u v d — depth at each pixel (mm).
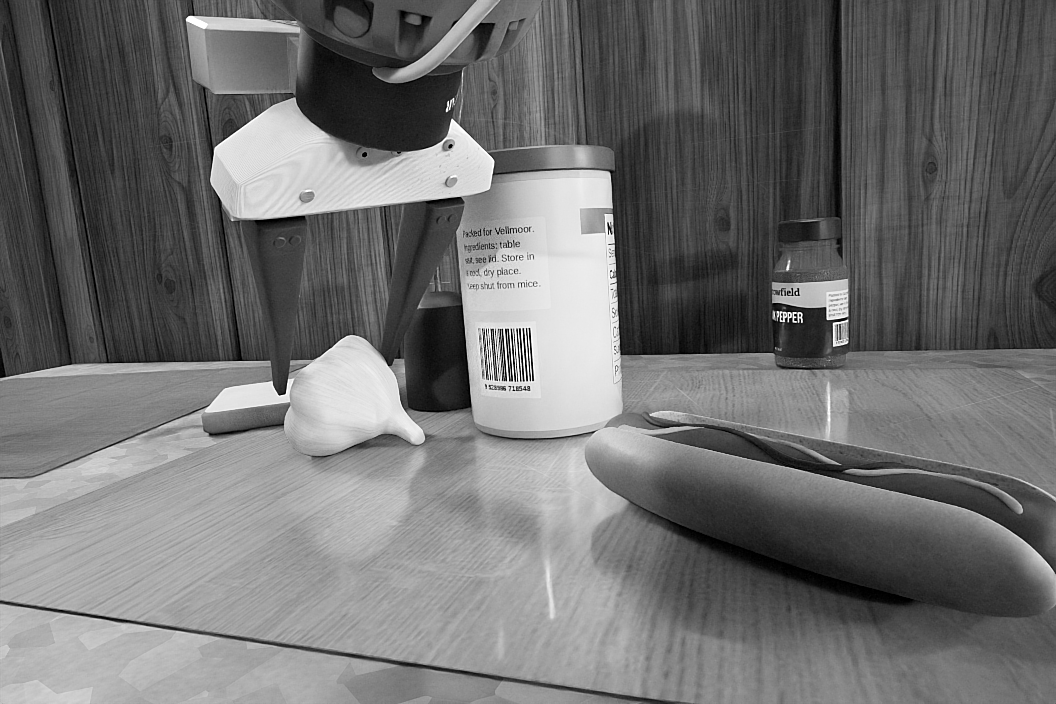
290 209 257
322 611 193
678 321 572
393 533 244
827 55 506
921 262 507
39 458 382
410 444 355
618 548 219
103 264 770
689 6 529
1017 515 155
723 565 203
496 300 339
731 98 530
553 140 581
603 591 193
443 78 241
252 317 712
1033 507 155
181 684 166
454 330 420
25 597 215
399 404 350
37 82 753
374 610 192
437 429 381
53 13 734
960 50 477
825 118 512
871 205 511
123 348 781
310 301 686
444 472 307
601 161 337
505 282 335
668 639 168
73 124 750
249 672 169
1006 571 147
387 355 372
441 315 418
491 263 336
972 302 500
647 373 494
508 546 226
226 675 169
